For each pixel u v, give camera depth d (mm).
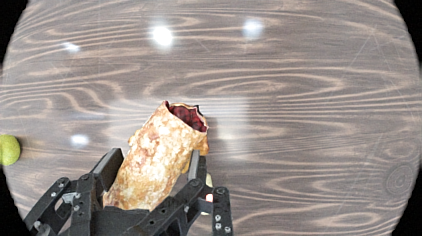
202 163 157
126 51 339
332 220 298
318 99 308
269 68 317
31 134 351
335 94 306
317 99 309
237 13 325
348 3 309
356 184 297
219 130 320
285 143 310
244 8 324
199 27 329
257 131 315
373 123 299
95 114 339
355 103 303
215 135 320
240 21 324
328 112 306
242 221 311
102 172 144
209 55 326
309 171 305
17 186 351
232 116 319
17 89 359
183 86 328
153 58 334
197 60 327
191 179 134
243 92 319
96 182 138
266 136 313
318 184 303
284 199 307
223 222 104
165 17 335
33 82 355
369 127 299
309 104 309
